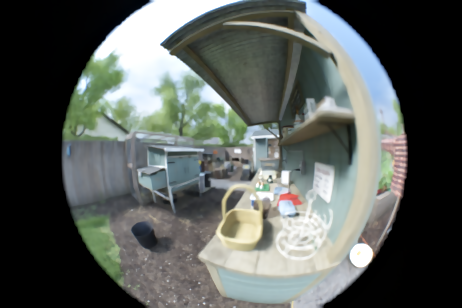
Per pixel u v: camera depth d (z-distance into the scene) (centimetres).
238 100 147.8
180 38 32.8
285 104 165.8
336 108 18.8
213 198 275.1
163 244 88.7
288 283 16.0
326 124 27.5
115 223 74.7
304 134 53.2
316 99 46.4
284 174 122.5
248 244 30.5
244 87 114.7
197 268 64.6
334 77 21.8
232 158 921.2
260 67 78.7
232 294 26.6
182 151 217.6
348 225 13.3
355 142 19.5
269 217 57.9
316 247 23.6
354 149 20.4
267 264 23.7
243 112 192.7
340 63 11.2
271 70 82.3
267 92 127.7
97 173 105.0
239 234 44.0
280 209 58.9
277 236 39.4
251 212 54.1
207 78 90.3
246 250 31.9
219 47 51.1
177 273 49.6
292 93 92.0
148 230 95.4
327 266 10.9
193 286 38.1
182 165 214.4
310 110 40.4
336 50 8.9
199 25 27.2
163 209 186.2
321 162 50.1
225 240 32.5
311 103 39.7
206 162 594.3
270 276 18.3
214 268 27.6
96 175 100.4
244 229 47.9
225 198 44.4
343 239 12.4
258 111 199.8
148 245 70.1
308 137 64.1
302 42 16.3
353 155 21.1
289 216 53.0
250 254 30.5
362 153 13.3
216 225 156.2
